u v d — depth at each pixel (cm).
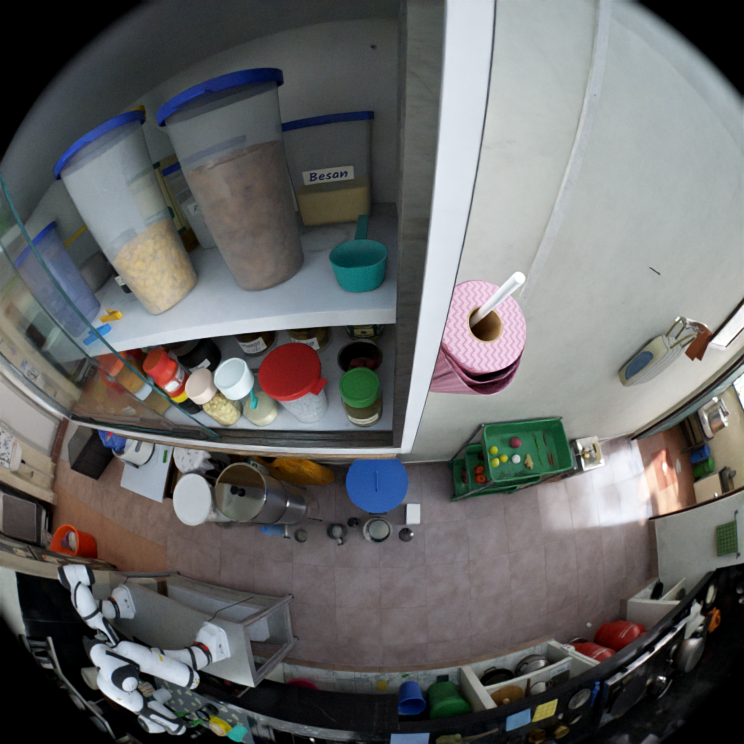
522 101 18.4
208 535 146.6
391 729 38.4
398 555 149.0
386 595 133.4
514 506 163.9
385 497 129.6
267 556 144.1
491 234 39.7
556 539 146.4
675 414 130.6
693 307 44.9
